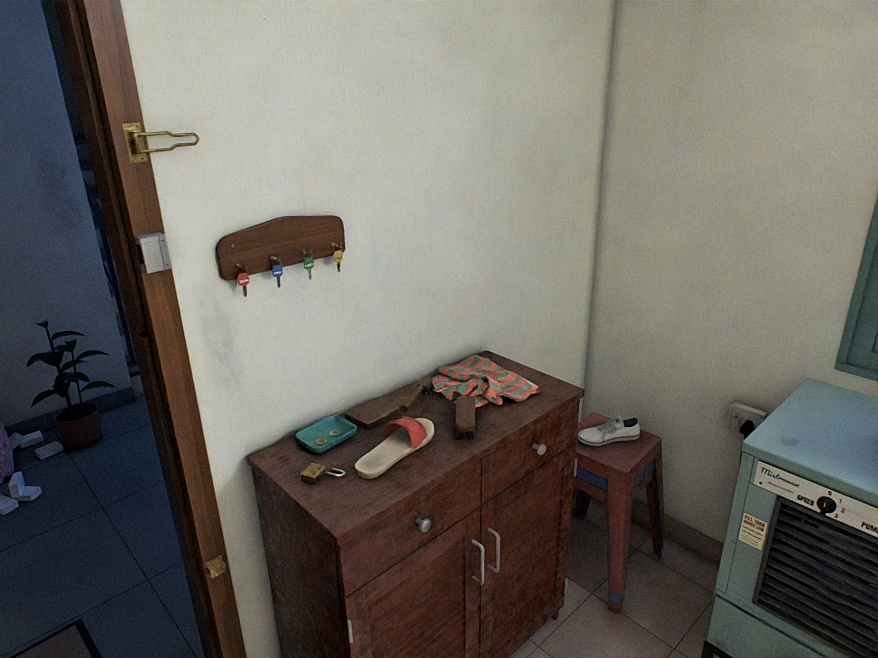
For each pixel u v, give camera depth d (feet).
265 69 3.972
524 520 5.451
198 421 4.283
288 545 4.525
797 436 4.832
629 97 6.530
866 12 4.869
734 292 6.260
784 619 4.925
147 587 7.115
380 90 4.632
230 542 4.769
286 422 4.840
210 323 4.171
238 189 4.059
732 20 5.596
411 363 5.662
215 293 4.139
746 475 4.852
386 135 4.782
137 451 9.763
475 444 4.698
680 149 6.274
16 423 10.037
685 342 6.820
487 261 6.035
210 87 3.761
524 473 5.191
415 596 4.585
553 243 6.738
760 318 6.137
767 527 4.839
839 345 5.668
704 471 7.084
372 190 4.828
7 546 7.796
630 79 6.468
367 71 4.509
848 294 5.500
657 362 7.155
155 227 3.736
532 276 6.627
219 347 4.265
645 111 6.441
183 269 3.943
